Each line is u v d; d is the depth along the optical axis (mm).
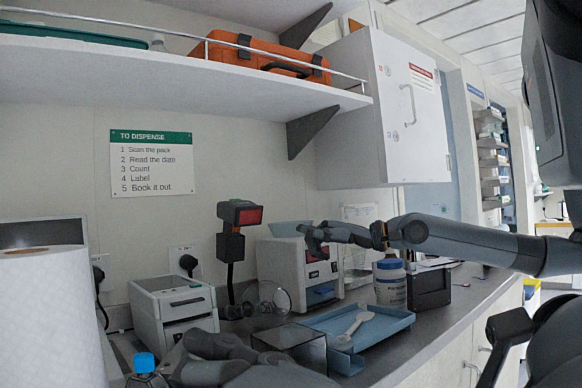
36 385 225
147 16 768
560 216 3185
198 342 192
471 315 638
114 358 463
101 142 695
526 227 2978
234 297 863
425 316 654
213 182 872
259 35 994
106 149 702
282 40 1029
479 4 1422
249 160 947
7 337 219
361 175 962
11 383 217
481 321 707
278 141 1016
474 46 1916
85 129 673
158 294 533
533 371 138
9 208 565
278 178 1008
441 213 2276
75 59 455
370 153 933
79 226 580
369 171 939
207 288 572
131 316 691
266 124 992
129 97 665
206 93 704
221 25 909
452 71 2065
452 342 600
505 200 2059
